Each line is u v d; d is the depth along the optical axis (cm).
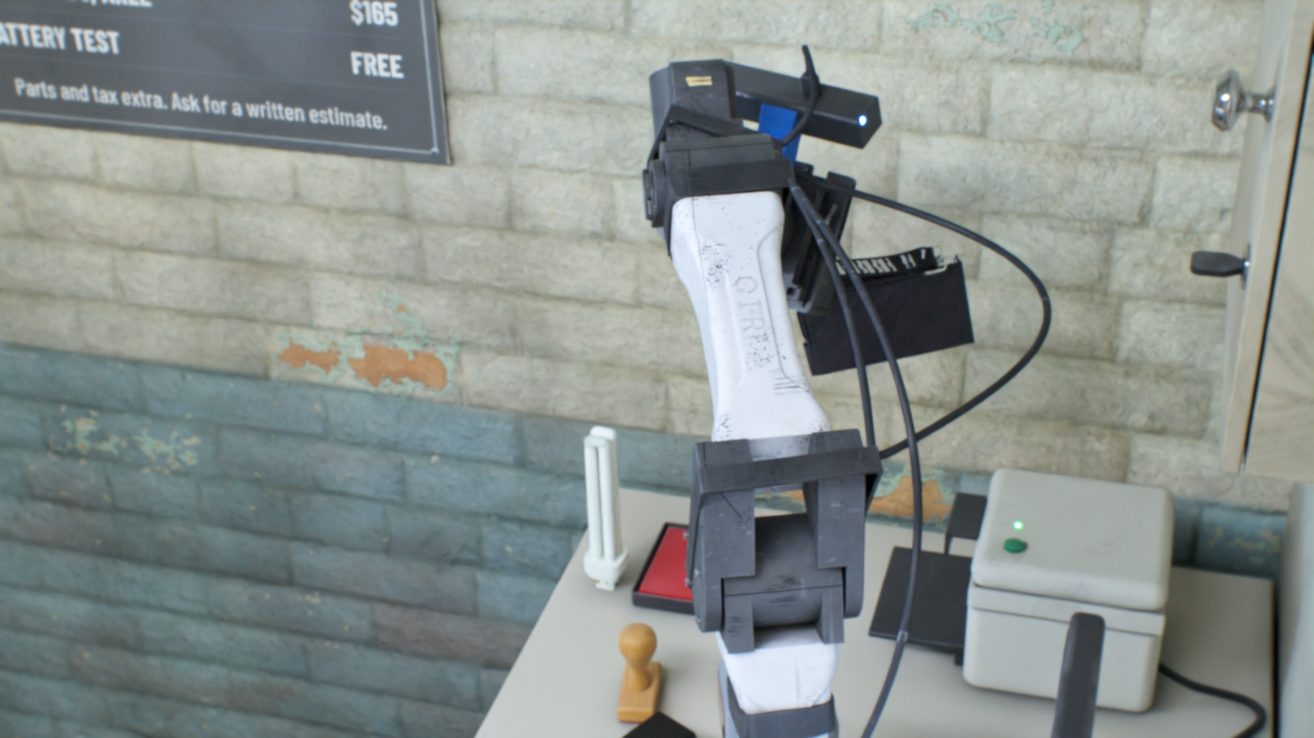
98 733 224.2
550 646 155.8
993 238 157.0
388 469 189.4
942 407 167.2
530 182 167.2
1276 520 163.6
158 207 180.5
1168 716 146.2
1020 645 145.5
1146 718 146.1
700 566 100.5
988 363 163.3
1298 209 98.5
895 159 156.0
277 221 177.3
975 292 160.2
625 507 173.1
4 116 179.2
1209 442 161.8
